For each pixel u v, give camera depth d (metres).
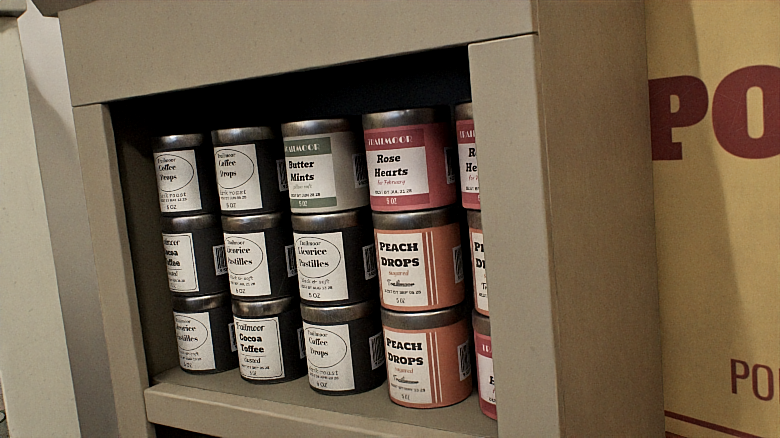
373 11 0.489
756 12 0.620
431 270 0.568
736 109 0.647
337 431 0.569
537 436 0.472
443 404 0.582
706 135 0.673
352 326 0.624
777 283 0.641
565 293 0.476
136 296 0.694
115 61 0.641
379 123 0.560
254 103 0.872
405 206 0.562
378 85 0.841
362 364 0.631
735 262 0.669
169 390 0.689
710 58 0.659
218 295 0.721
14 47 0.849
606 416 0.552
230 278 0.684
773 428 0.664
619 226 0.591
